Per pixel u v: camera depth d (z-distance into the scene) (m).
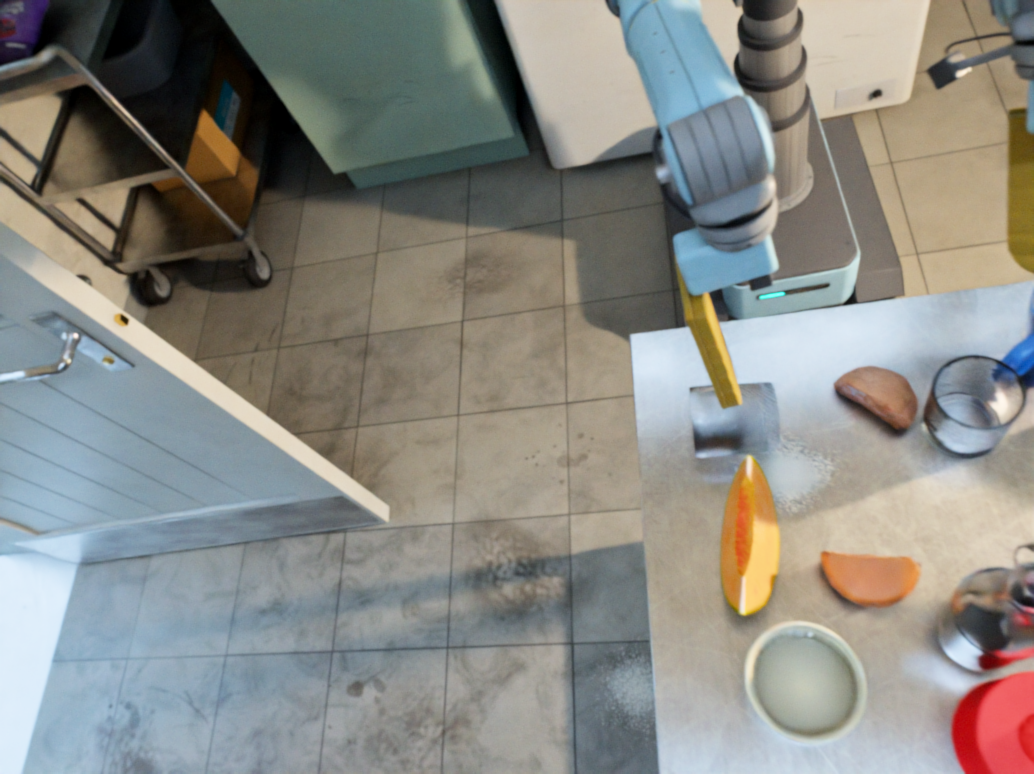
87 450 1.565
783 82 1.526
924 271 1.915
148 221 2.538
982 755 0.660
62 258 2.326
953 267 1.899
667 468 0.935
